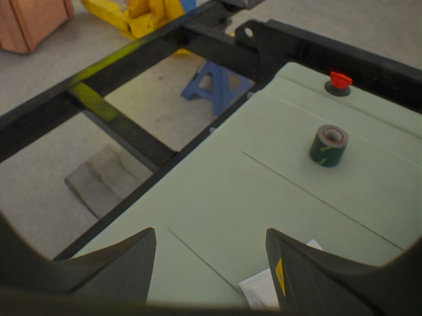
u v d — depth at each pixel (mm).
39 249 945
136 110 1438
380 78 633
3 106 1538
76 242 481
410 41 1699
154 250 135
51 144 1308
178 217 428
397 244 364
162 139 1284
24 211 1058
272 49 809
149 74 1654
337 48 685
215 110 1361
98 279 72
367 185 439
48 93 796
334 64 699
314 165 477
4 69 1817
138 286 106
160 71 1667
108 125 690
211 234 406
